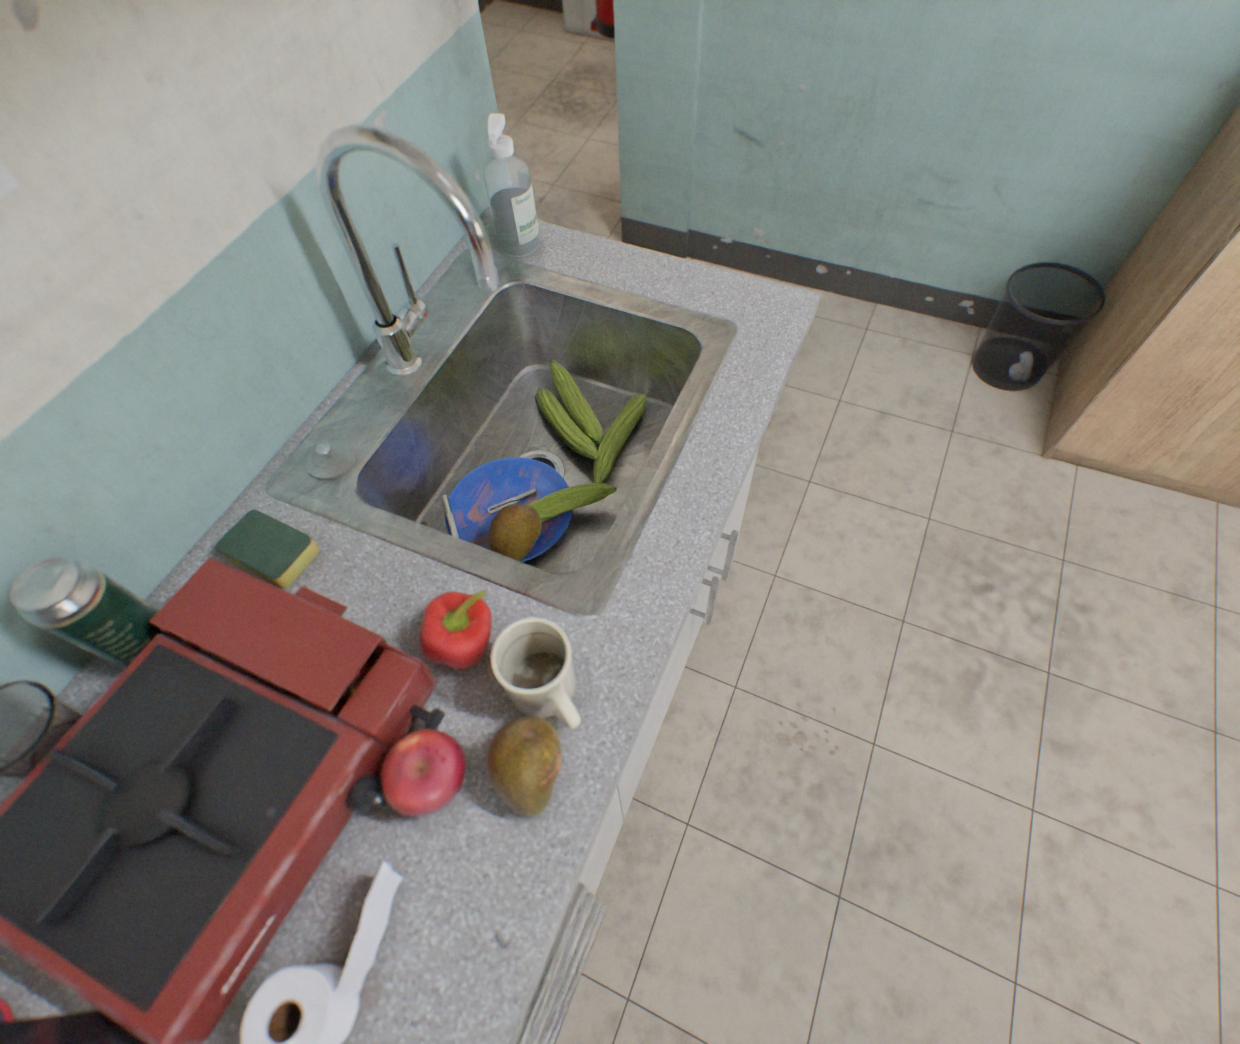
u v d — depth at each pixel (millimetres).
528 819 706
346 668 695
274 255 856
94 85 633
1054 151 1830
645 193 2365
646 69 2047
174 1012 571
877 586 1818
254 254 830
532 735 672
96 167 654
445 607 761
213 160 751
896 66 1815
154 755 672
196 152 732
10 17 569
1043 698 1659
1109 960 1398
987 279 2157
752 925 1434
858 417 2115
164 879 618
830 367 2224
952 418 2101
